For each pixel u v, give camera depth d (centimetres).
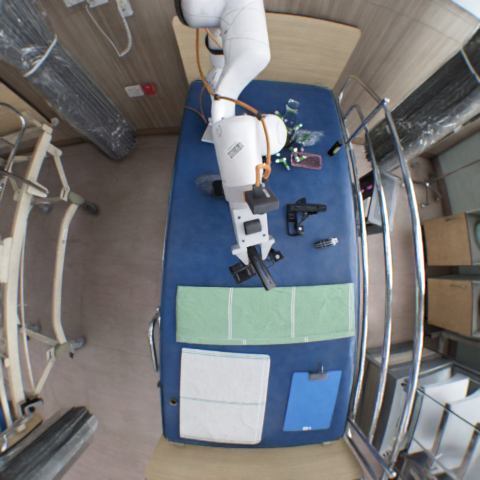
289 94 86.5
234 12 19.6
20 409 51.2
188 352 62.7
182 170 78.2
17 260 72.5
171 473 42.6
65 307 133.4
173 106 130.4
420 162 160.5
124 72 94.7
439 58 61.6
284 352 63.2
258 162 26.2
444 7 36.5
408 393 36.9
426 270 137.8
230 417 57.0
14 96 57.4
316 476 41.2
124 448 106.0
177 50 84.4
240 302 66.0
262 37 21.9
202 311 65.4
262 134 25.5
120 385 120.8
